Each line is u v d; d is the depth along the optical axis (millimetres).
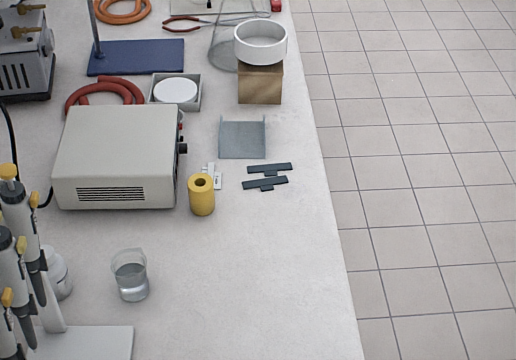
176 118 1131
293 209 1099
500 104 2790
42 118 1262
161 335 916
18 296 656
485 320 1982
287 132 1245
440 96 2821
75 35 1484
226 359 890
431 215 2303
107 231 1055
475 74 2951
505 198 2372
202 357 892
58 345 885
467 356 1890
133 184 1035
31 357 870
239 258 1020
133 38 1477
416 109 2748
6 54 1202
